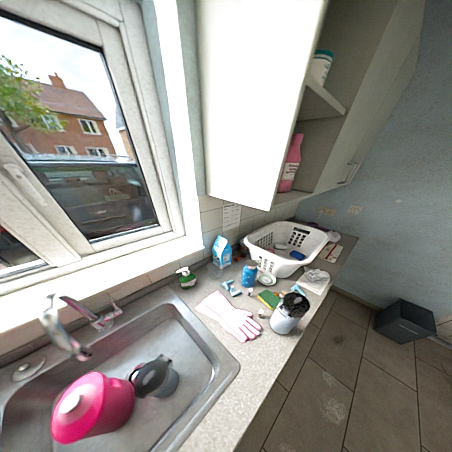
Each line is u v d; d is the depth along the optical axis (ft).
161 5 1.140
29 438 1.249
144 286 2.238
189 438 1.138
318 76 1.386
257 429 2.690
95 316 1.663
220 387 1.390
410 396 3.143
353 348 3.918
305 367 3.522
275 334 1.837
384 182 3.465
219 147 1.582
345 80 1.523
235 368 1.520
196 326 1.884
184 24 1.144
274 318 1.737
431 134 2.769
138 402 1.600
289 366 3.528
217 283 2.547
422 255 3.599
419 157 2.976
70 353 0.994
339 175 2.735
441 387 3.288
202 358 1.969
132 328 1.981
